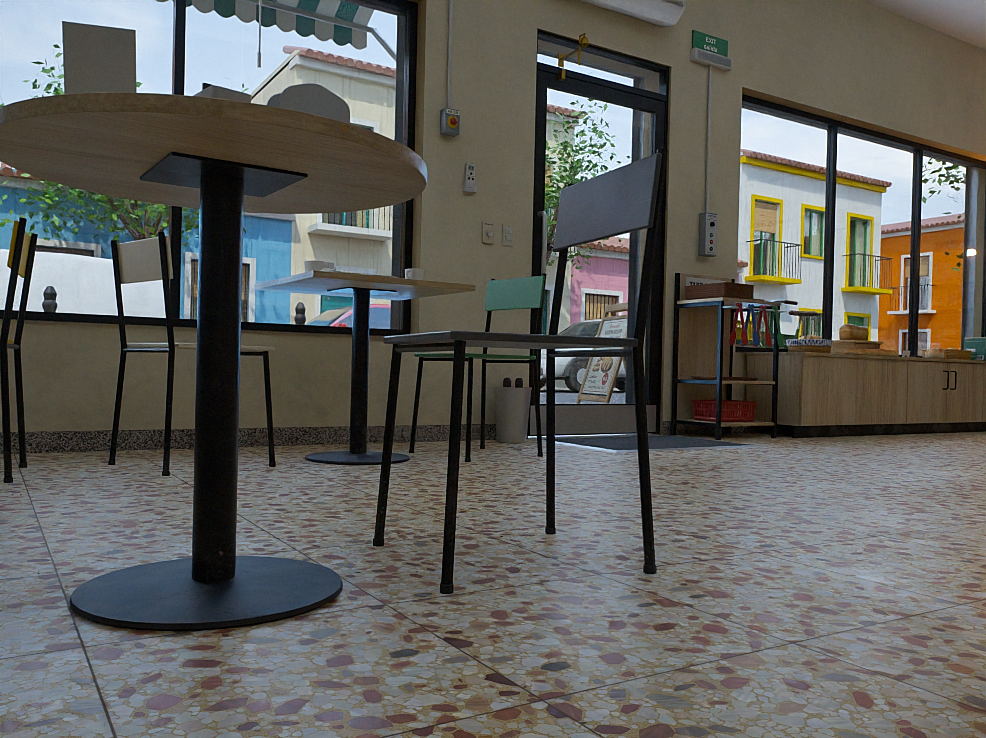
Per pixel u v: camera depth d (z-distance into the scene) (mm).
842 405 5479
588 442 4541
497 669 1086
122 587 1370
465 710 954
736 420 5177
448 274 4463
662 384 5300
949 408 6134
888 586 1572
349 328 4278
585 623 1294
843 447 4687
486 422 4604
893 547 1937
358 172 1377
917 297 6897
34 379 3449
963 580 1635
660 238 5294
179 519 2071
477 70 4537
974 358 6550
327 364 4114
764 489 2872
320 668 1075
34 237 2968
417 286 3281
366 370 3491
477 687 1023
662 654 1160
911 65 6627
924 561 1797
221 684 1015
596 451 4098
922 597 1499
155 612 1249
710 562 1735
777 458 3967
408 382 4349
